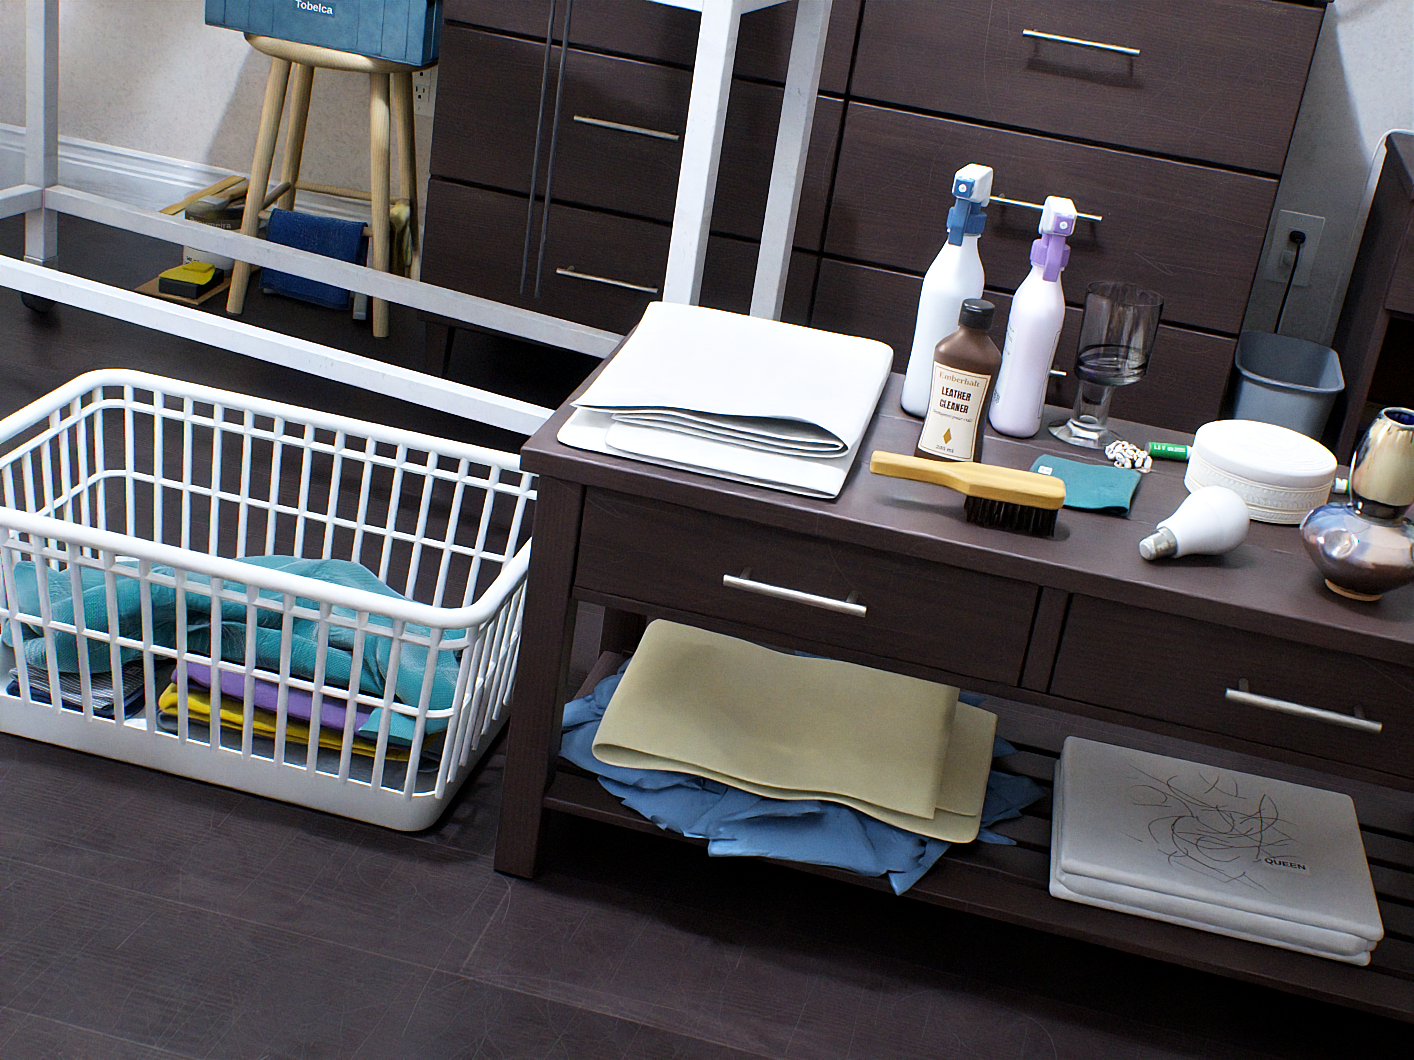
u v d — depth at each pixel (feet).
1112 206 9.282
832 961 6.207
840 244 9.631
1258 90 8.958
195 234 9.958
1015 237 9.433
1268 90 8.949
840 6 9.228
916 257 9.572
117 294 8.886
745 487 5.721
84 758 6.660
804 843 6.160
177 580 6.229
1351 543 5.468
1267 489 5.999
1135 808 6.416
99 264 11.351
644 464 5.772
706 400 6.027
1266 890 6.074
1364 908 6.061
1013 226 9.417
